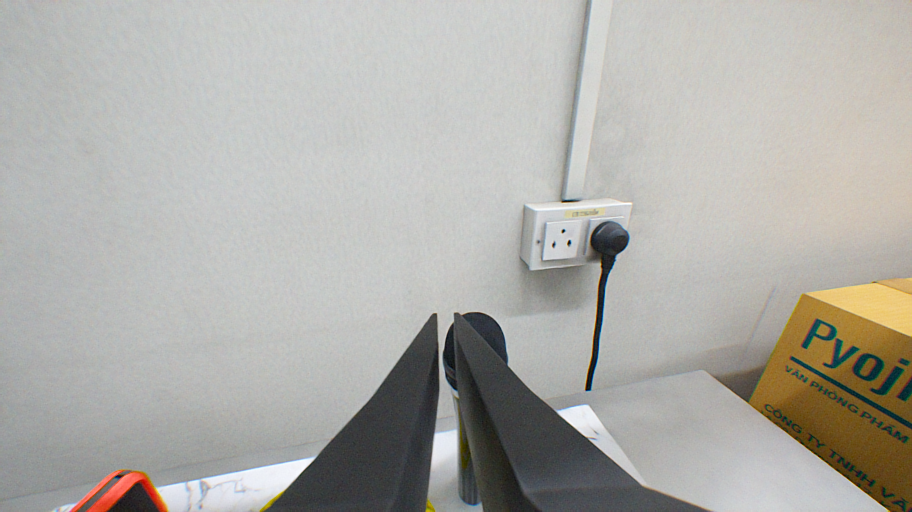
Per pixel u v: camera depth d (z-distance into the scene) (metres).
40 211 0.289
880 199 0.499
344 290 0.380
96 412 0.379
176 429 0.411
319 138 0.310
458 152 0.341
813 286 0.553
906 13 0.380
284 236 0.340
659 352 0.542
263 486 0.314
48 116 0.263
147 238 0.315
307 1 0.267
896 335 0.342
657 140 0.382
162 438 0.413
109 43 0.253
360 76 0.296
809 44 0.371
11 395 0.351
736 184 0.432
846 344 0.381
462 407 0.084
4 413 0.357
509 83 0.324
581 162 0.361
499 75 0.319
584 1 0.308
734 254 0.484
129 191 0.296
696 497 0.300
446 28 0.294
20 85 0.253
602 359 0.521
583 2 0.308
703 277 0.491
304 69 0.285
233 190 0.313
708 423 0.372
